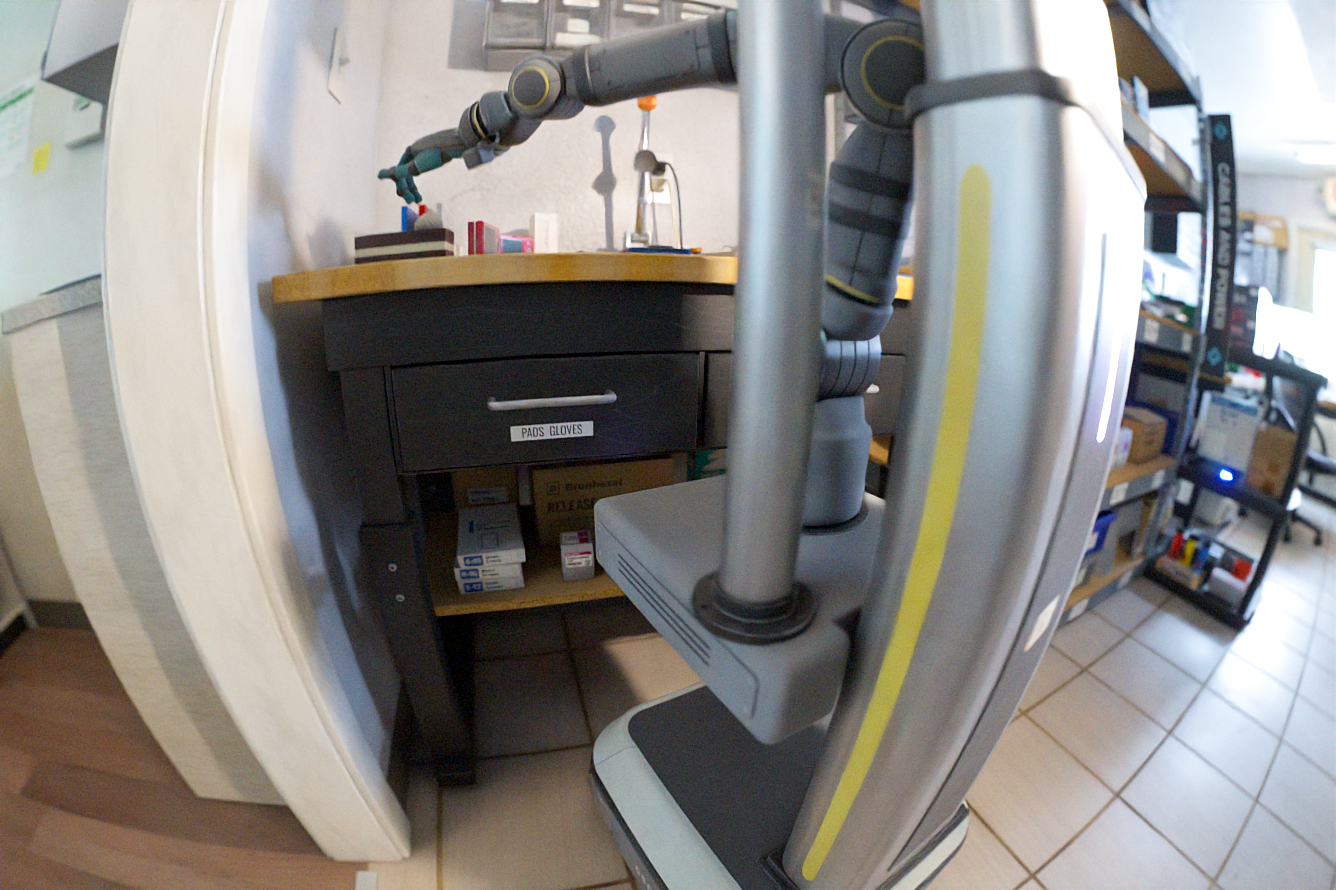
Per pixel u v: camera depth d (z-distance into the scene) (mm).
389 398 535
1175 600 1125
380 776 584
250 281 405
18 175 450
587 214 1013
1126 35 715
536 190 965
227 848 486
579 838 674
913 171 319
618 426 621
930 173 215
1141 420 1078
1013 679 296
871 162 324
